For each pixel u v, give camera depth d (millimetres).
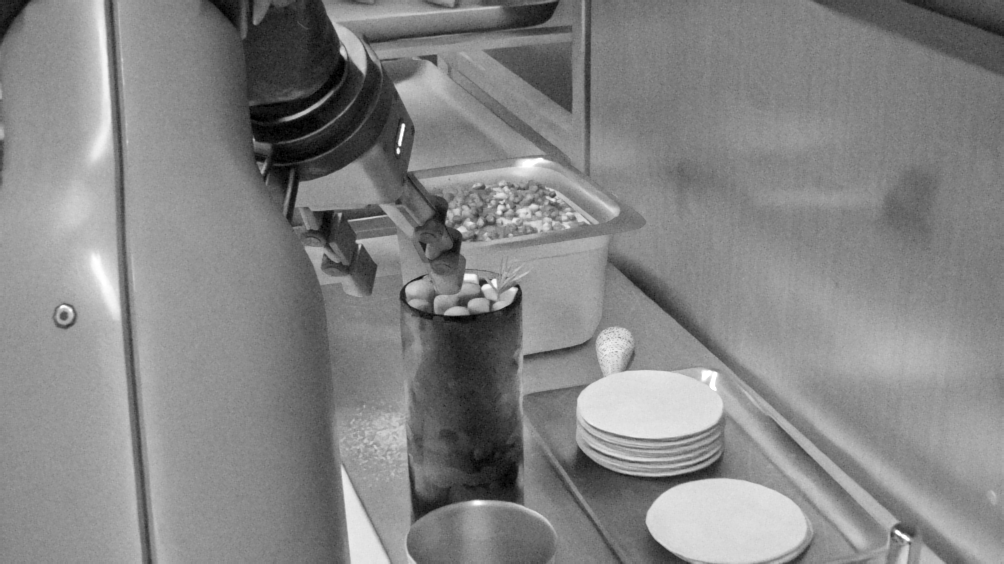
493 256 982
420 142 1464
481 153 1428
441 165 1395
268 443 247
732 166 990
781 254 942
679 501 836
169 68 259
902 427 832
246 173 268
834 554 794
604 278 1041
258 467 245
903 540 683
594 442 883
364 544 780
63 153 254
